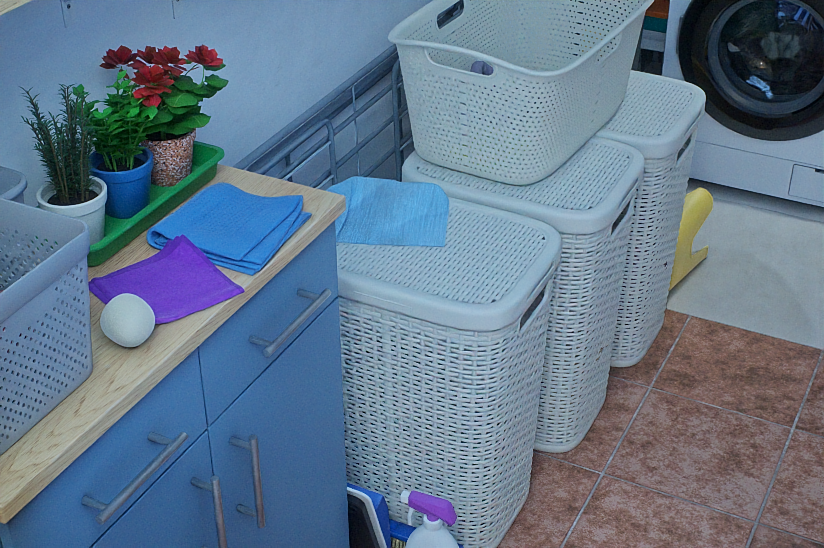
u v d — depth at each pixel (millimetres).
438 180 2472
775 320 3126
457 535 2421
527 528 2527
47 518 1425
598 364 2692
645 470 2669
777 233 3471
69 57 1825
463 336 2142
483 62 2715
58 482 1427
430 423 2285
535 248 2267
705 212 3201
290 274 1807
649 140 2612
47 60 1785
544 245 2276
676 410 2835
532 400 2418
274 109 2381
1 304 1306
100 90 1906
